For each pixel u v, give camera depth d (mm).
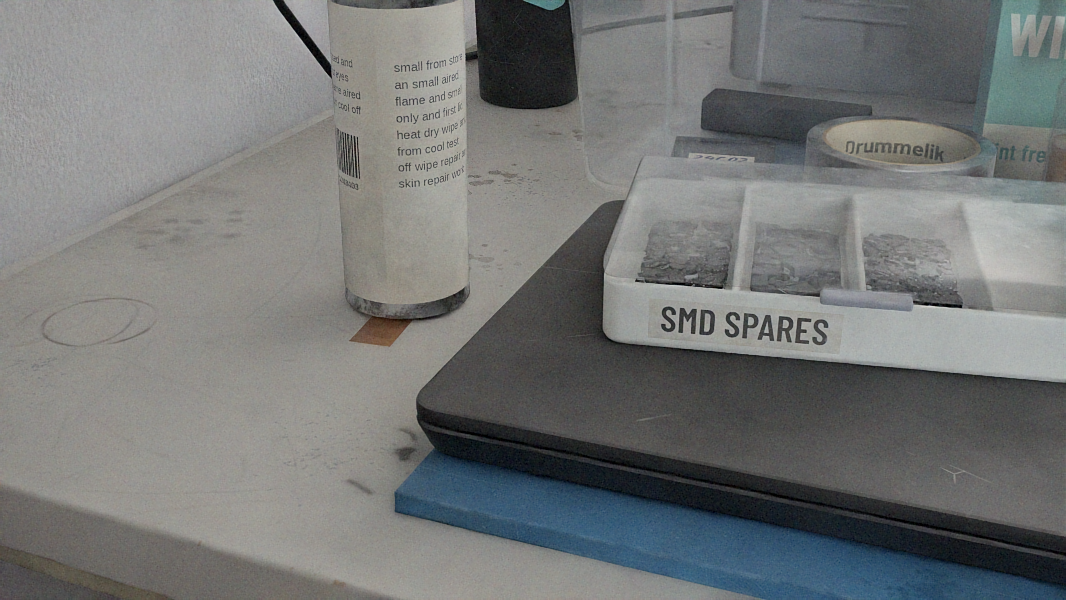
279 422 488
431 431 440
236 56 806
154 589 435
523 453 430
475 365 466
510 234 666
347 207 558
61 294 595
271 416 492
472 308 582
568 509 420
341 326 565
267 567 408
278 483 449
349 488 446
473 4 1109
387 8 510
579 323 499
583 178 747
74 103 680
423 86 526
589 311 509
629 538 406
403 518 429
